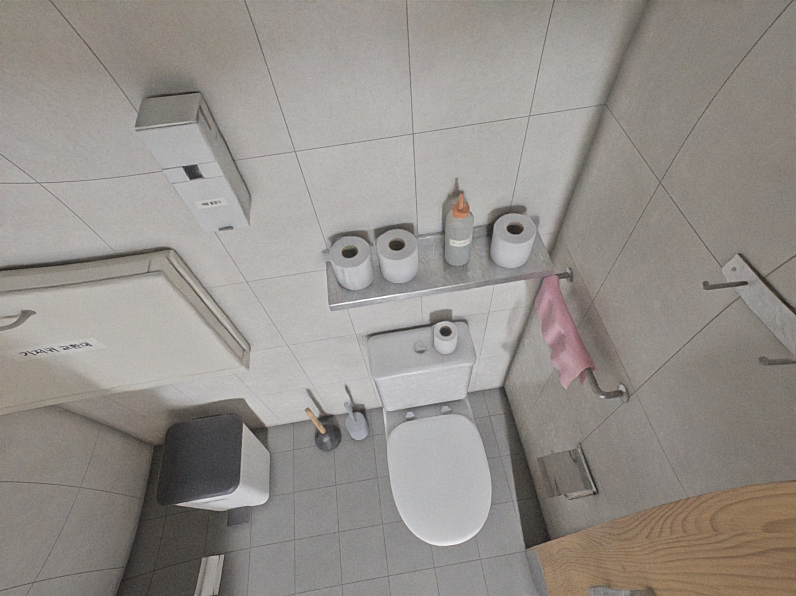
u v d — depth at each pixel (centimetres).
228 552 193.1
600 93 89.8
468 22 74.3
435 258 117.0
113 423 190.0
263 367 167.9
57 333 112.6
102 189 91.1
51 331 111.5
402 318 153.1
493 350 187.2
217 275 118.9
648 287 87.3
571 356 111.2
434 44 76.5
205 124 75.8
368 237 115.1
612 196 95.0
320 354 166.2
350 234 113.1
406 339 155.2
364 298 111.4
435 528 152.2
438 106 86.6
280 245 112.7
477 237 120.1
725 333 69.5
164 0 66.7
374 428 218.8
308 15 69.9
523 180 106.7
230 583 187.0
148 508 205.5
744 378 67.8
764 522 55.5
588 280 112.7
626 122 85.9
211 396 182.5
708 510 63.3
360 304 112.5
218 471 166.2
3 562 152.8
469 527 151.8
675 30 71.9
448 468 162.5
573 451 135.1
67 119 79.1
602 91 89.4
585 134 97.9
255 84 77.6
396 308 146.9
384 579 183.7
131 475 201.3
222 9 67.9
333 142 89.7
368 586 182.8
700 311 73.9
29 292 99.7
